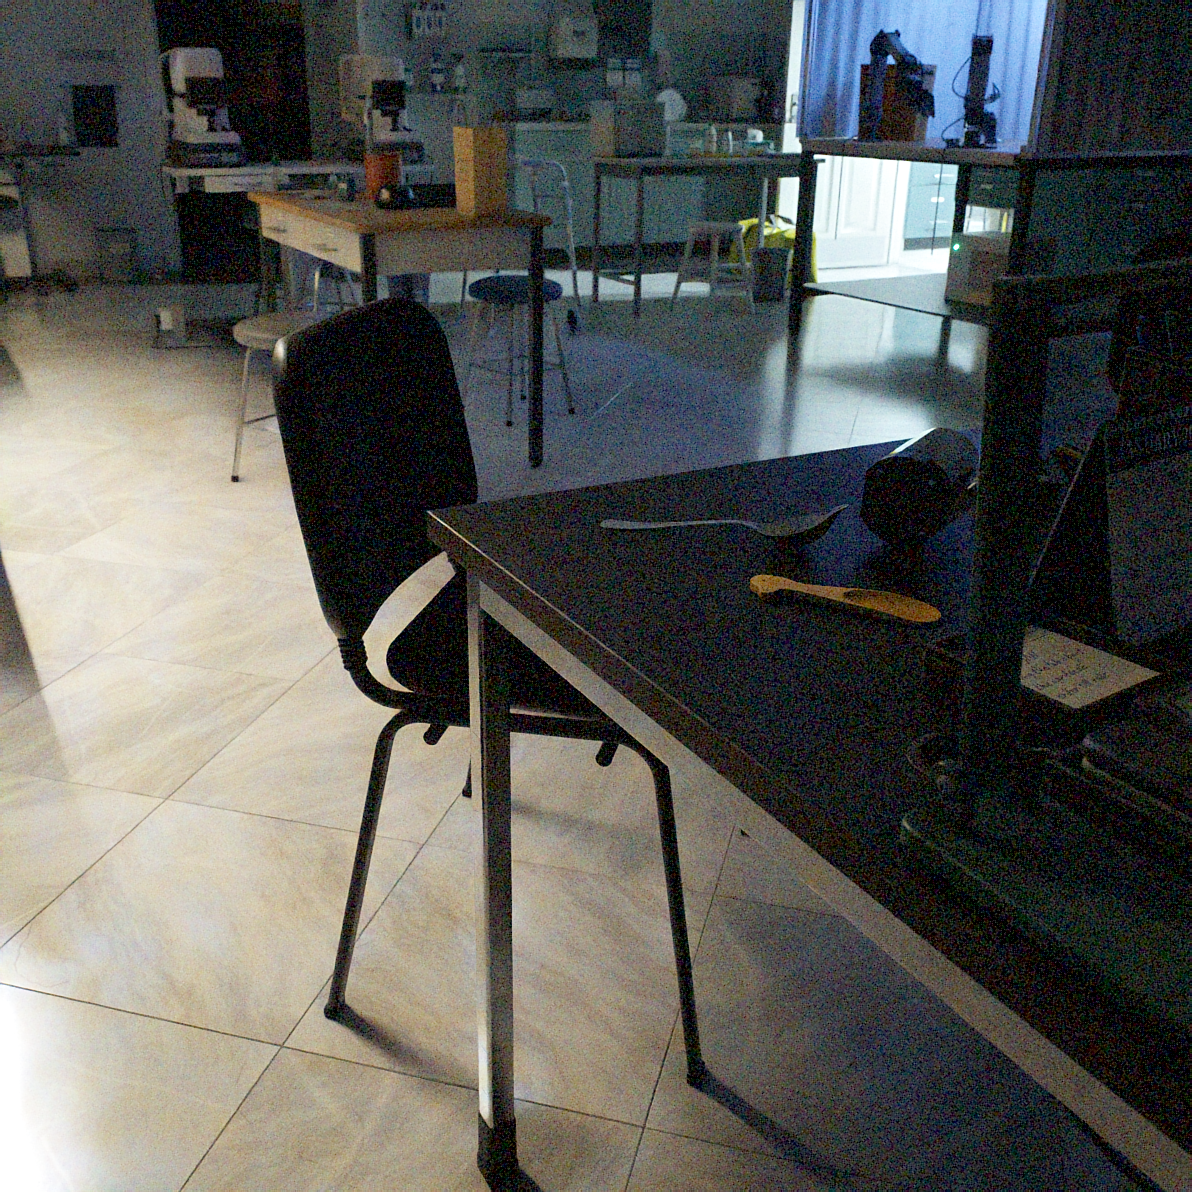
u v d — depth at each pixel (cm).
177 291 694.9
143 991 159.6
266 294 429.1
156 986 160.5
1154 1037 48.3
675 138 838.0
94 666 248.1
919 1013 157.8
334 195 410.5
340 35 707.7
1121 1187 133.0
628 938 170.9
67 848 189.1
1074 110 458.1
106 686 239.9
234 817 197.7
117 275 729.1
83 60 704.5
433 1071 147.3
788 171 654.5
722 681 76.9
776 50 903.5
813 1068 148.7
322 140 763.2
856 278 780.8
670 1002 159.0
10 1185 131.3
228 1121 139.9
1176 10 468.7
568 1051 150.7
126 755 215.5
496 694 110.6
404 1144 137.1
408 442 163.7
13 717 227.7
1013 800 60.8
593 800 204.0
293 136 1112.0
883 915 64.0
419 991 160.3
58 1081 145.1
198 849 189.3
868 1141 138.4
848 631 84.3
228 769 211.5
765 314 650.3
